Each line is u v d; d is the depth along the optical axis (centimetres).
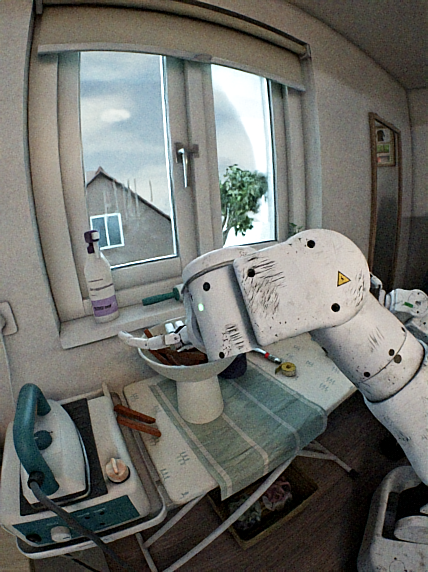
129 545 79.9
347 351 19.7
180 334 33.0
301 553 72.6
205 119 73.9
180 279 81.9
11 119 39.2
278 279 19.4
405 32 60.5
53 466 27.0
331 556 67.8
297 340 83.6
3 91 35.6
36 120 47.9
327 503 94.4
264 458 43.3
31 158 50.5
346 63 83.9
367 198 112.8
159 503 37.6
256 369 70.7
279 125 88.7
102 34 44.0
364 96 95.3
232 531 75.5
